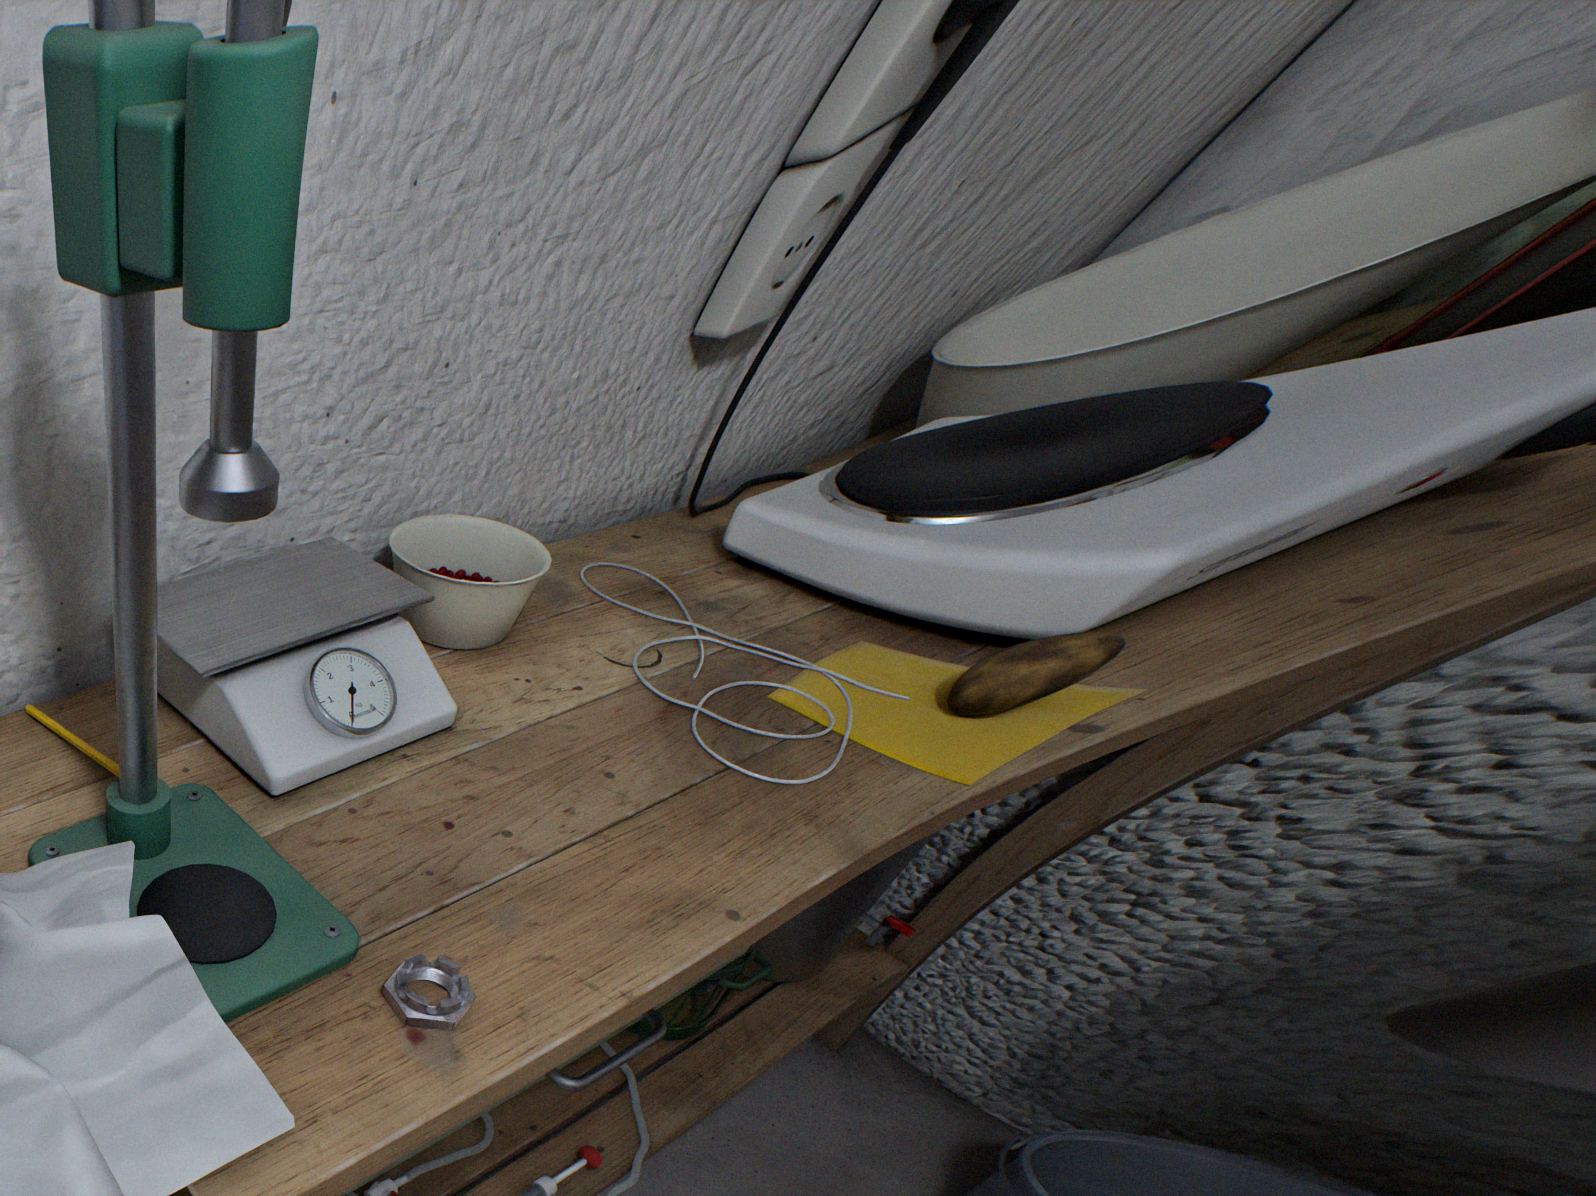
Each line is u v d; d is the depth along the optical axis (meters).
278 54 0.279
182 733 0.742
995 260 1.075
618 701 0.762
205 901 0.591
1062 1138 1.206
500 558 0.838
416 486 0.848
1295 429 0.822
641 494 1.021
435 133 0.642
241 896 0.594
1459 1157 1.256
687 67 0.727
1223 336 0.960
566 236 0.749
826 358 1.031
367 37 0.591
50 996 0.477
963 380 1.018
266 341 0.679
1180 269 1.092
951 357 1.088
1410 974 1.204
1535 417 0.790
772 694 0.770
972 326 1.087
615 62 0.692
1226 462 0.809
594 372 0.859
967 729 0.728
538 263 0.750
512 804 0.673
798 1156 1.424
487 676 0.788
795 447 1.111
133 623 0.506
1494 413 0.782
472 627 0.792
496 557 0.840
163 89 0.333
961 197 0.984
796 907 0.623
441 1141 1.204
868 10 0.796
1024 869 1.235
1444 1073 1.227
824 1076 1.524
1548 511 0.822
